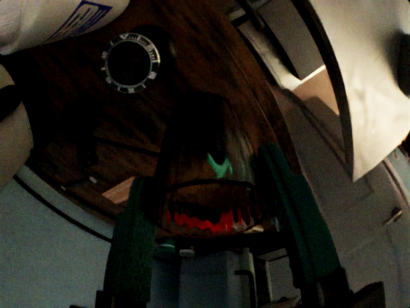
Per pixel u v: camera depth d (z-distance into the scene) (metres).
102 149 0.185
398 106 0.166
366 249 0.307
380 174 0.400
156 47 0.085
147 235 0.079
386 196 0.334
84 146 0.124
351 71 0.160
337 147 0.439
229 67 0.123
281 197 0.060
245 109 0.149
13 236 0.148
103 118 0.156
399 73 0.111
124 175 0.217
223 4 0.622
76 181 0.229
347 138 0.285
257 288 0.301
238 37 0.105
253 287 0.255
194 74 0.129
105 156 0.193
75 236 0.284
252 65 0.121
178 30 0.103
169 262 0.421
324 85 0.877
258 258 0.371
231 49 0.113
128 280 0.053
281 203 0.060
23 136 0.110
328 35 0.134
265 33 0.608
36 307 0.098
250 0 0.254
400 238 0.186
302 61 0.596
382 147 0.259
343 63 0.156
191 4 0.088
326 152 0.689
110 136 0.172
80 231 0.302
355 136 0.246
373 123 0.216
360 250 0.328
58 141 0.176
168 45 0.107
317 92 0.923
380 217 0.320
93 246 0.310
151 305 0.327
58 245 0.236
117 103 0.145
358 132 0.238
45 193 0.264
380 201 0.351
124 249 0.064
